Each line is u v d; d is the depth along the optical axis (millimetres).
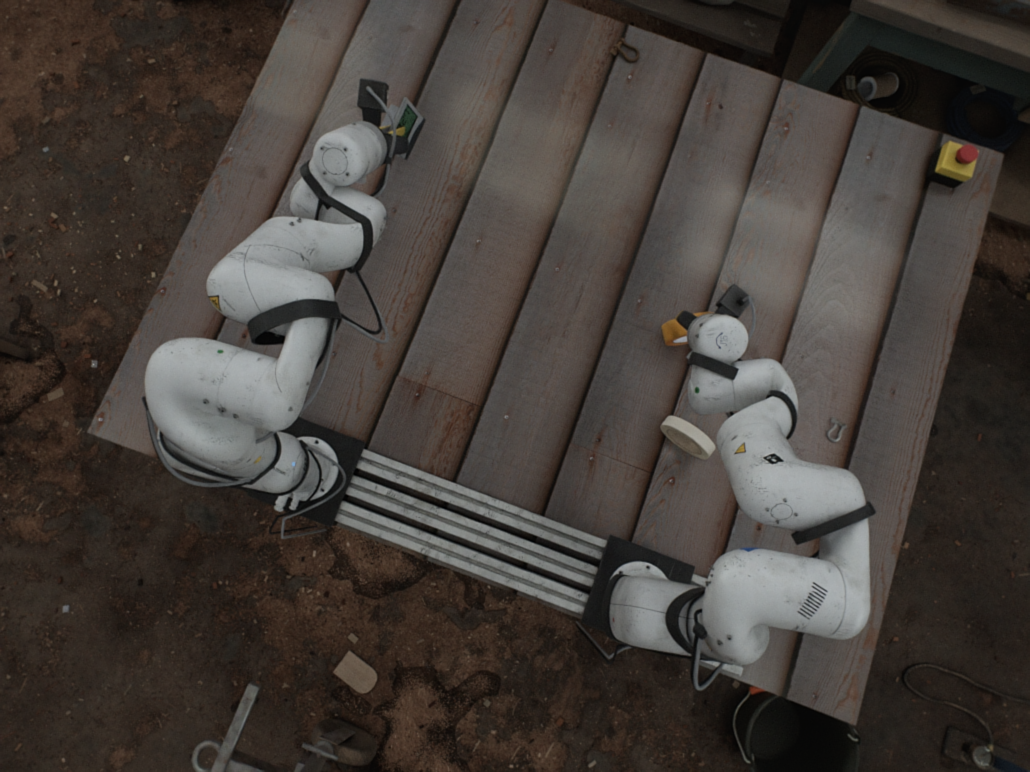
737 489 806
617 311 1449
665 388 1424
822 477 777
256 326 775
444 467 1381
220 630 2124
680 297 1459
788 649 1343
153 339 1405
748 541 1376
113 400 1381
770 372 990
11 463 2189
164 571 2148
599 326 1442
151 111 2409
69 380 2239
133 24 2463
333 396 1398
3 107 2392
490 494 1375
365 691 2099
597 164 1505
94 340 2265
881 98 2290
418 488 1332
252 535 2175
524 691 2123
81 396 2232
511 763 2087
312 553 2172
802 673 1337
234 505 2189
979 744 2062
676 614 875
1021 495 2281
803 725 2113
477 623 2152
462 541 1357
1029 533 2260
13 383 2226
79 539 2156
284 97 1507
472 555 1314
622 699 2129
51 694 2078
